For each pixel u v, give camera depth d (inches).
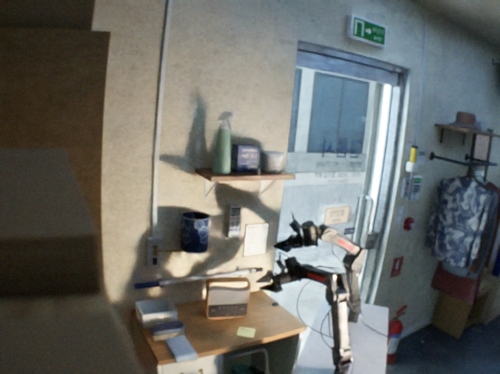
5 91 26.63
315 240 67.59
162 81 62.43
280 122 76.39
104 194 61.92
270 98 74.07
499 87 123.29
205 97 67.41
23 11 26.95
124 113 60.82
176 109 65.23
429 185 107.82
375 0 82.57
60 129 29.86
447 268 108.05
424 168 104.62
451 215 100.88
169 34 61.49
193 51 64.34
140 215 65.97
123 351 6.10
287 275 69.80
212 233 74.04
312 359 63.25
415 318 123.01
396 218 101.82
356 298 74.73
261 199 78.03
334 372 58.50
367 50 84.21
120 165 62.35
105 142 60.23
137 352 67.88
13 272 9.27
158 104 63.00
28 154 20.84
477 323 126.37
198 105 67.09
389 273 106.80
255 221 78.46
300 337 70.38
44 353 5.51
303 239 67.60
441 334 122.19
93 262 10.52
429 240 107.85
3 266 9.10
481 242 92.33
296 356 71.27
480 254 95.48
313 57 80.34
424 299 122.86
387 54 87.82
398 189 100.02
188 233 66.16
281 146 77.72
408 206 104.19
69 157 30.77
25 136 28.37
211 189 69.37
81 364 5.49
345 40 80.36
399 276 110.11
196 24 63.41
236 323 68.61
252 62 70.45
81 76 29.80
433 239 106.41
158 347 58.27
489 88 118.71
